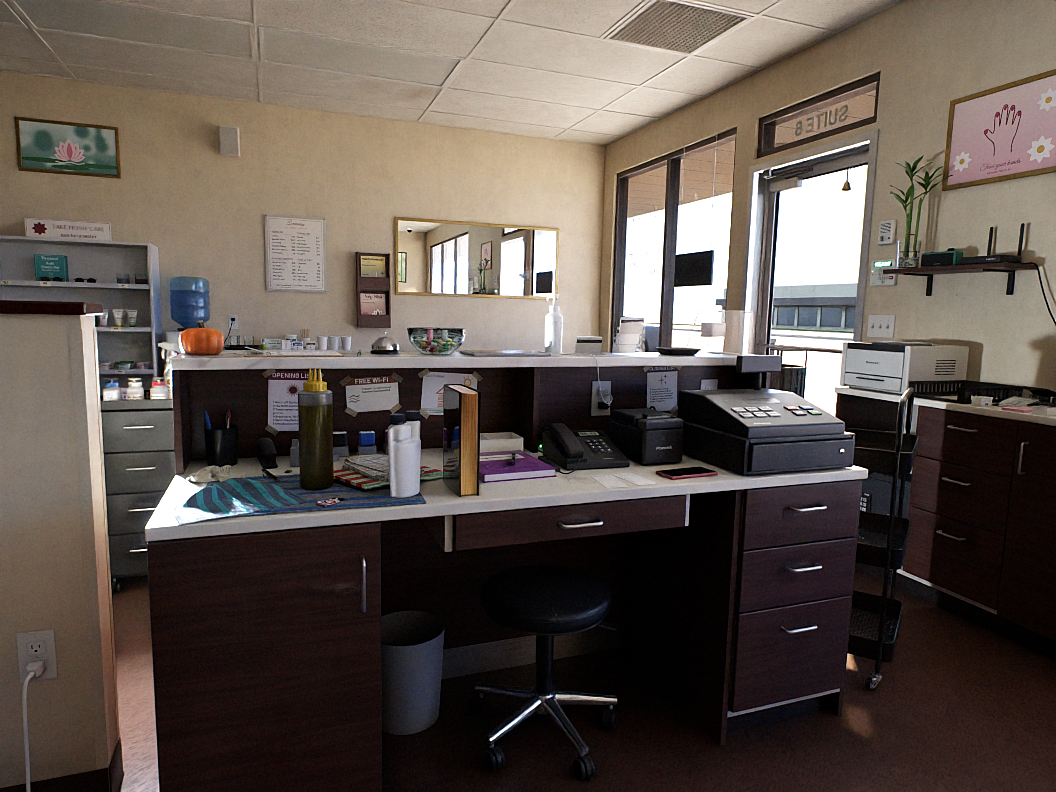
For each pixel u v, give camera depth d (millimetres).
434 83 4663
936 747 1876
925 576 2790
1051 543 2327
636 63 4210
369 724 1469
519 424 2119
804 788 1699
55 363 1430
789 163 4050
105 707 1551
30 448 1433
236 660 1351
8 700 1478
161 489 2715
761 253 4421
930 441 2754
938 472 2724
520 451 1928
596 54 4077
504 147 5917
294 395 1891
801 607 1885
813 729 1945
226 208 5198
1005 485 2474
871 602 2530
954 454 2657
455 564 2129
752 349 4501
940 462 2714
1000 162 2864
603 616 1758
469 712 1988
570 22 3634
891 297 3397
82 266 4896
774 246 4373
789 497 1819
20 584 1458
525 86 4677
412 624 2043
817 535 1872
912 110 3261
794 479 1812
